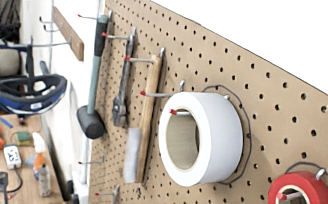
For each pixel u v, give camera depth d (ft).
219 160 1.170
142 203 2.166
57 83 4.203
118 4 2.322
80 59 3.611
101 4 2.944
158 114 1.864
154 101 1.898
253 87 1.168
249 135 1.324
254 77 1.160
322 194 0.872
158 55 1.751
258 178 1.172
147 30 1.920
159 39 1.792
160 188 1.905
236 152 1.202
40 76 4.230
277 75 1.061
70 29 3.930
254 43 1.260
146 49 1.949
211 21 1.498
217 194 1.405
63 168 5.311
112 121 2.597
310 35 1.021
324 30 0.971
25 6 10.319
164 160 1.417
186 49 1.553
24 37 10.990
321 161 0.923
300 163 0.995
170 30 1.677
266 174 1.134
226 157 1.182
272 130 1.098
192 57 1.512
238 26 1.335
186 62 1.562
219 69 1.339
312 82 1.031
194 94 1.251
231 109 1.238
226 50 1.303
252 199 1.205
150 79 1.788
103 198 2.999
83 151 3.638
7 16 17.709
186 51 1.555
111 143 2.659
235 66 1.248
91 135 2.723
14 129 5.787
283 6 1.112
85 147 3.612
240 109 1.240
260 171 1.161
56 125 5.619
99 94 2.868
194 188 1.571
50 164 5.118
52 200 4.430
